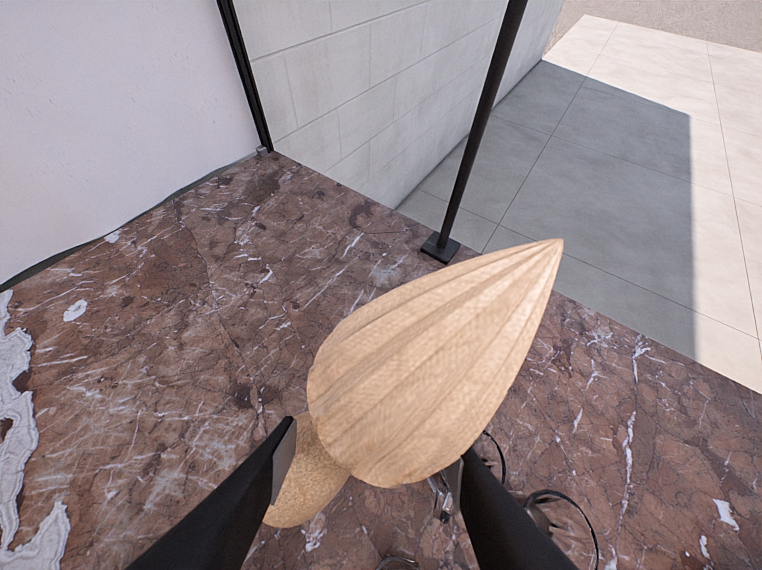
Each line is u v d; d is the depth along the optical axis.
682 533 0.331
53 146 0.423
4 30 0.347
